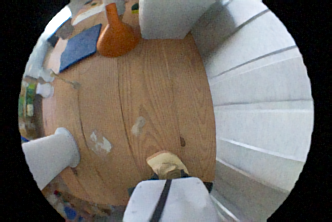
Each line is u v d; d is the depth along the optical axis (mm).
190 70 230
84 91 164
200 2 70
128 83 193
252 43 79
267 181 65
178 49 222
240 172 156
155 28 157
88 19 127
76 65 150
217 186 246
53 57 99
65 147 115
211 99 246
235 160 180
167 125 215
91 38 144
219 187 233
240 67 139
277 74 56
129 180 191
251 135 136
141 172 200
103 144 178
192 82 231
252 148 132
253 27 52
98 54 168
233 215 110
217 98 232
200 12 102
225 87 194
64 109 145
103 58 173
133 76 195
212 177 258
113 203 171
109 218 601
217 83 218
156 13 106
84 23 126
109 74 181
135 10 167
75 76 153
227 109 210
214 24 138
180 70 223
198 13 107
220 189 226
